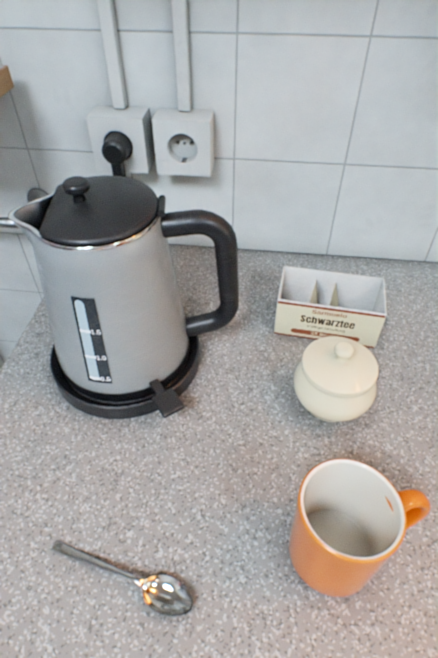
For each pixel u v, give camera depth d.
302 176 0.639
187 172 0.613
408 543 0.418
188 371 0.533
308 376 0.471
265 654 0.361
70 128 0.632
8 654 0.362
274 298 0.655
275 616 0.379
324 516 0.429
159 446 0.490
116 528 0.430
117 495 0.453
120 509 0.443
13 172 0.693
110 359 0.466
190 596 0.382
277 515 0.437
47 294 0.446
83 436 0.500
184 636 0.369
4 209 0.743
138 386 0.498
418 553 0.412
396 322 0.619
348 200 0.655
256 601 0.386
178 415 0.518
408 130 0.578
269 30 0.521
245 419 0.513
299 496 0.352
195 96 0.582
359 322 0.560
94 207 0.408
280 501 0.447
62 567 0.407
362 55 0.526
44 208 0.449
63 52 0.565
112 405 0.504
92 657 0.360
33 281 0.849
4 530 0.430
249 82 0.562
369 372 0.468
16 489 0.458
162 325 0.472
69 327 0.450
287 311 0.573
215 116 0.596
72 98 0.603
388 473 0.466
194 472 0.469
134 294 0.428
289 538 0.406
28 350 0.589
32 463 0.478
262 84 0.562
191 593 0.391
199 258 0.723
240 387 0.545
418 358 0.574
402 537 0.330
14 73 0.590
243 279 0.686
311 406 0.481
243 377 0.555
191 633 0.371
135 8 0.522
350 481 0.390
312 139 0.601
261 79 0.558
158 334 0.473
